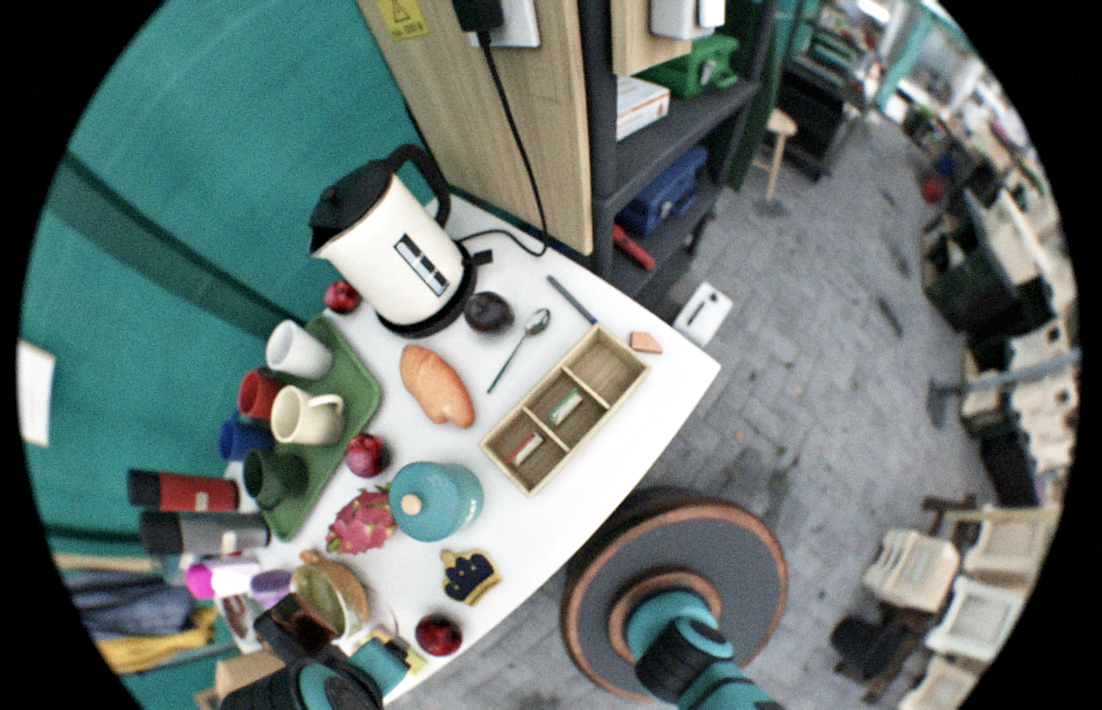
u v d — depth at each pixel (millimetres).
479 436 389
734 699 194
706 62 316
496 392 403
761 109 515
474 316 376
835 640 608
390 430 407
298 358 377
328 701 68
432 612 322
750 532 556
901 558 566
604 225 380
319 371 428
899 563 560
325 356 435
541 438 339
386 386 429
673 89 384
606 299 422
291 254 495
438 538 275
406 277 341
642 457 355
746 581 519
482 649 894
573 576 602
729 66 389
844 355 1035
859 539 780
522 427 379
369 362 446
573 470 362
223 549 265
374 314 473
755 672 690
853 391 981
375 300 358
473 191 484
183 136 157
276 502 358
